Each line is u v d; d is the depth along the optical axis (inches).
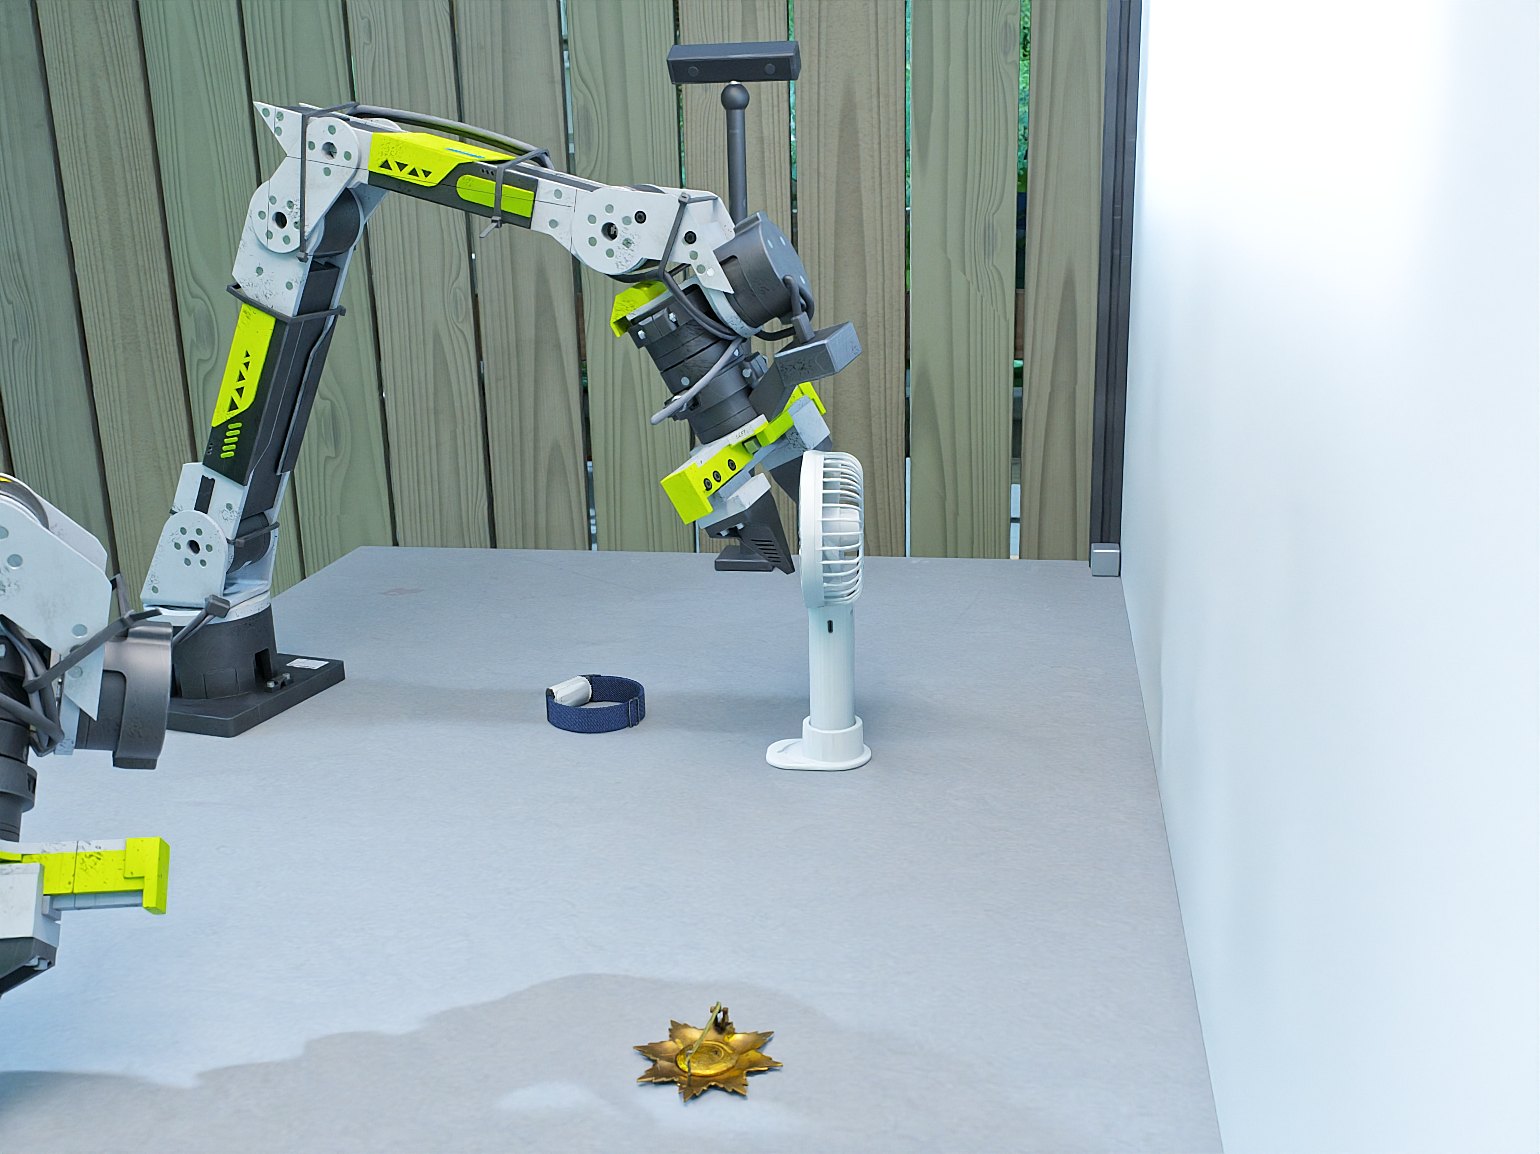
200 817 39.72
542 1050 29.06
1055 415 78.71
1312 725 18.52
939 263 77.41
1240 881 24.40
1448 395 12.76
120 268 84.19
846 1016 29.96
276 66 79.78
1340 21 17.83
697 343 39.82
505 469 84.04
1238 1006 24.29
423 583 60.96
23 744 28.20
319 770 42.59
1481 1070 11.39
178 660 46.29
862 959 32.04
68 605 27.68
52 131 83.06
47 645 27.69
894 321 78.64
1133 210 56.94
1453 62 12.85
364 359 83.49
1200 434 31.95
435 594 59.40
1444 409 12.87
